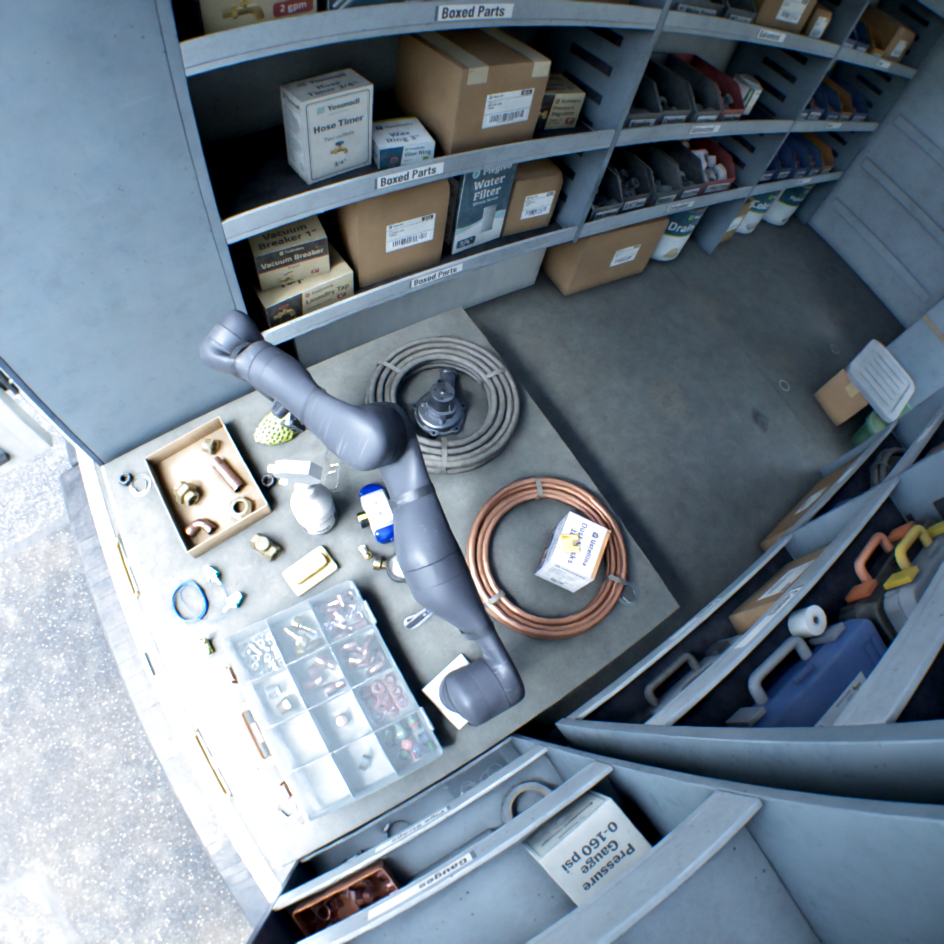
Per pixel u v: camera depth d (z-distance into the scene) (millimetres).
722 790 354
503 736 1005
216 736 911
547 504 1243
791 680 616
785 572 1047
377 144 953
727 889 316
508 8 715
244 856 989
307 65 937
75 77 458
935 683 331
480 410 1325
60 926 1120
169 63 525
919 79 1565
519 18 744
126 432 1093
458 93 892
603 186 1546
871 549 740
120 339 876
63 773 1376
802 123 1527
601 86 1102
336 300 1237
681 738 504
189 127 627
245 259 1159
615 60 1022
